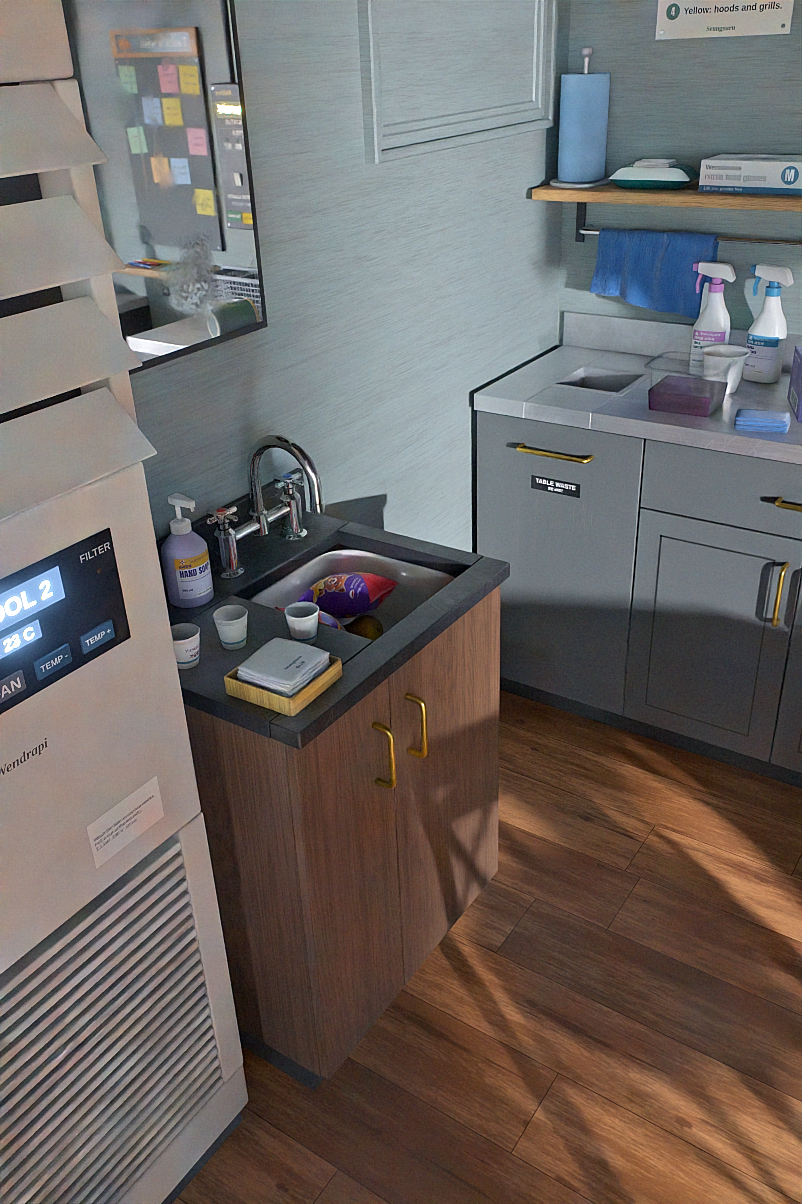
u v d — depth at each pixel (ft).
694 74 7.841
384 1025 6.533
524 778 8.605
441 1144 5.833
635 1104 6.001
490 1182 5.636
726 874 7.560
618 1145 5.790
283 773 4.836
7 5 3.143
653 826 8.034
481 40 7.246
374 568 6.435
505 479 8.402
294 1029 5.799
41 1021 4.335
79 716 4.074
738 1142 5.784
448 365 7.929
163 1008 5.037
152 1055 5.018
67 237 3.385
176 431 5.718
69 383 3.412
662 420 7.461
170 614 5.636
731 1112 5.939
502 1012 6.582
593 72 8.002
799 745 7.905
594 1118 5.934
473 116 7.350
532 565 8.613
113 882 4.580
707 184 7.576
